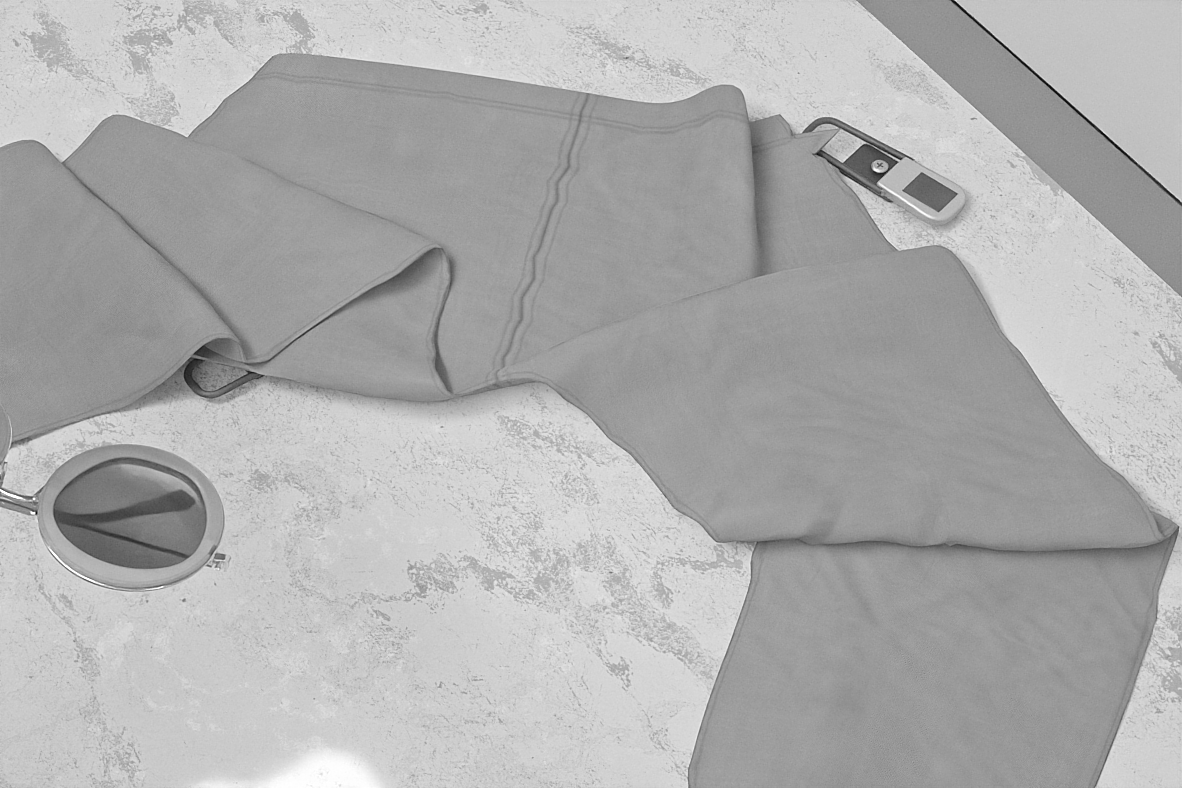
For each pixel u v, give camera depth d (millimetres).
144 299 1090
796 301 1099
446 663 1023
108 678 1017
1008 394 1098
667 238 1142
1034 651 1026
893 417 1087
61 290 1103
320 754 999
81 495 791
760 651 1023
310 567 1048
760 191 1162
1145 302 1131
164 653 1024
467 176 1165
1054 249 1148
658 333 1087
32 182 1142
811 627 1026
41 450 1080
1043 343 1117
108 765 995
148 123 1168
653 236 1145
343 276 1112
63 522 782
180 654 1024
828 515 1040
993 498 1049
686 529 1060
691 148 1159
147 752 999
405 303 1116
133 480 800
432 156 1172
